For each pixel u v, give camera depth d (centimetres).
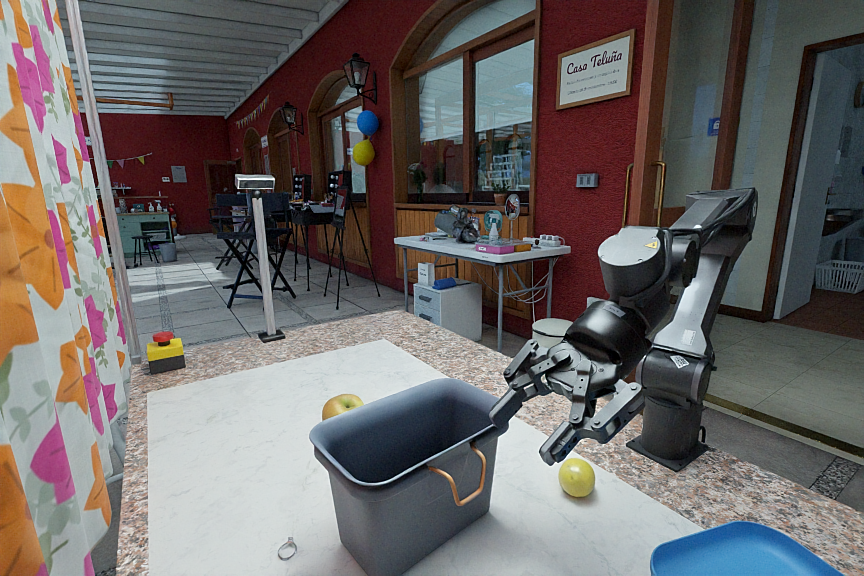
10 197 38.5
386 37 426.3
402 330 120.4
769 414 207.1
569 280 276.9
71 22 84.5
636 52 220.6
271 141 866.7
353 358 100.4
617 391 38.1
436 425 55.5
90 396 56.2
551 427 70.0
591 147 250.1
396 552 41.7
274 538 48.3
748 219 62.4
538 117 279.9
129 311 98.4
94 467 48.0
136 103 882.7
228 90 939.9
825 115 333.2
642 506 52.2
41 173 49.3
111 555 131.9
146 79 800.4
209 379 90.3
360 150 457.7
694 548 44.9
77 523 35.2
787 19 308.7
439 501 44.5
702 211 58.0
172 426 72.1
